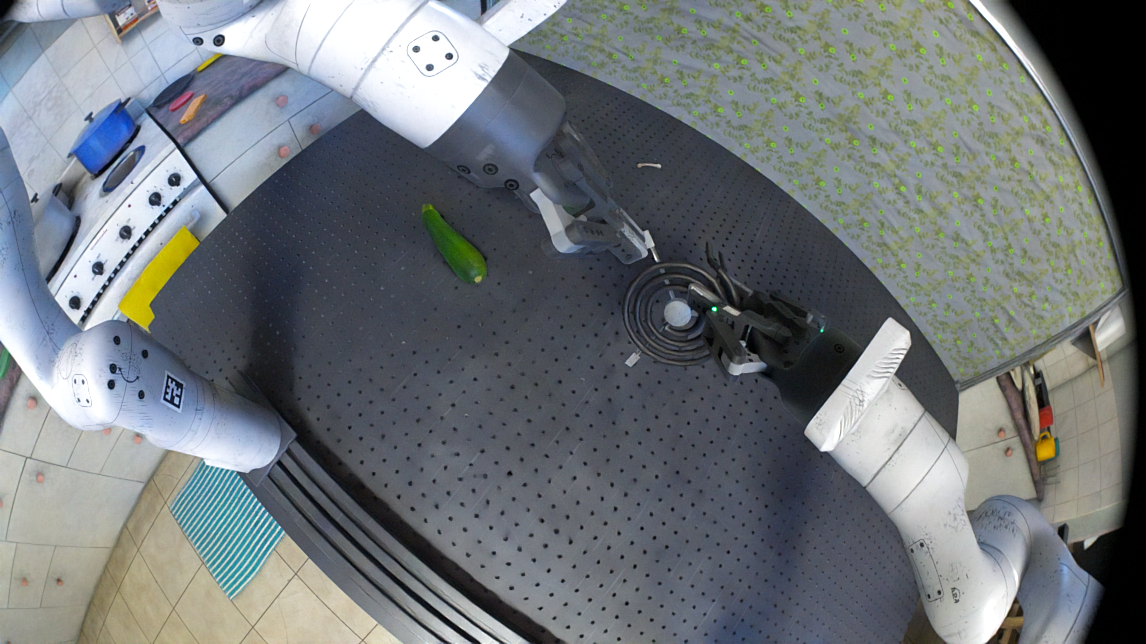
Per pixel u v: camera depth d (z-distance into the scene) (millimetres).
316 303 595
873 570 475
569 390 565
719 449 545
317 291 602
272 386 549
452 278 615
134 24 341
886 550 486
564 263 631
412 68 126
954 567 91
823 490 526
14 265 89
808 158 625
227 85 614
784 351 232
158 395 248
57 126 355
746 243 674
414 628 421
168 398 262
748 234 683
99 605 911
